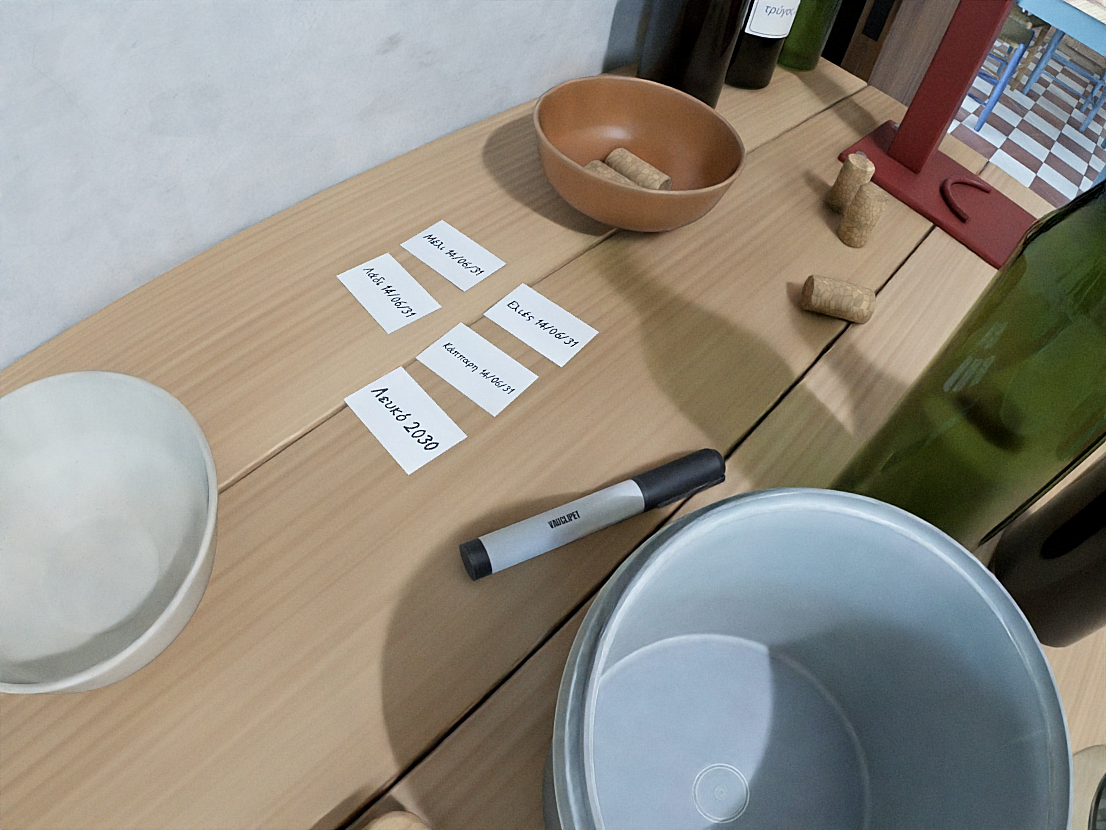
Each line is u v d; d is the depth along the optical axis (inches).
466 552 11.81
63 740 9.38
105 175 12.73
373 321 15.30
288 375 14.16
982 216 21.68
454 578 12.18
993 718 8.26
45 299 13.31
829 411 15.68
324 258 16.24
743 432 14.99
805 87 25.56
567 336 15.81
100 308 14.70
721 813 10.30
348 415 13.81
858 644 10.60
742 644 12.07
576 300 16.53
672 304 16.93
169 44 11.93
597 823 6.06
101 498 11.53
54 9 9.67
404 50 16.76
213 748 9.86
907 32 33.53
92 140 11.98
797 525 9.08
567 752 6.61
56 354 13.59
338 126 16.89
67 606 10.47
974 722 8.60
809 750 11.05
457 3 16.90
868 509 8.75
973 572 8.40
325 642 11.18
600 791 10.32
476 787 10.20
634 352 15.84
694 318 16.76
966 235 20.70
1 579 10.08
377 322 15.30
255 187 16.16
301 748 10.12
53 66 10.34
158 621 8.62
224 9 12.32
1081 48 152.23
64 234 12.77
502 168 19.20
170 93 12.70
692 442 14.61
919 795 9.36
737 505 8.34
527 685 11.27
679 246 18.27
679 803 10.34
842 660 11.07
